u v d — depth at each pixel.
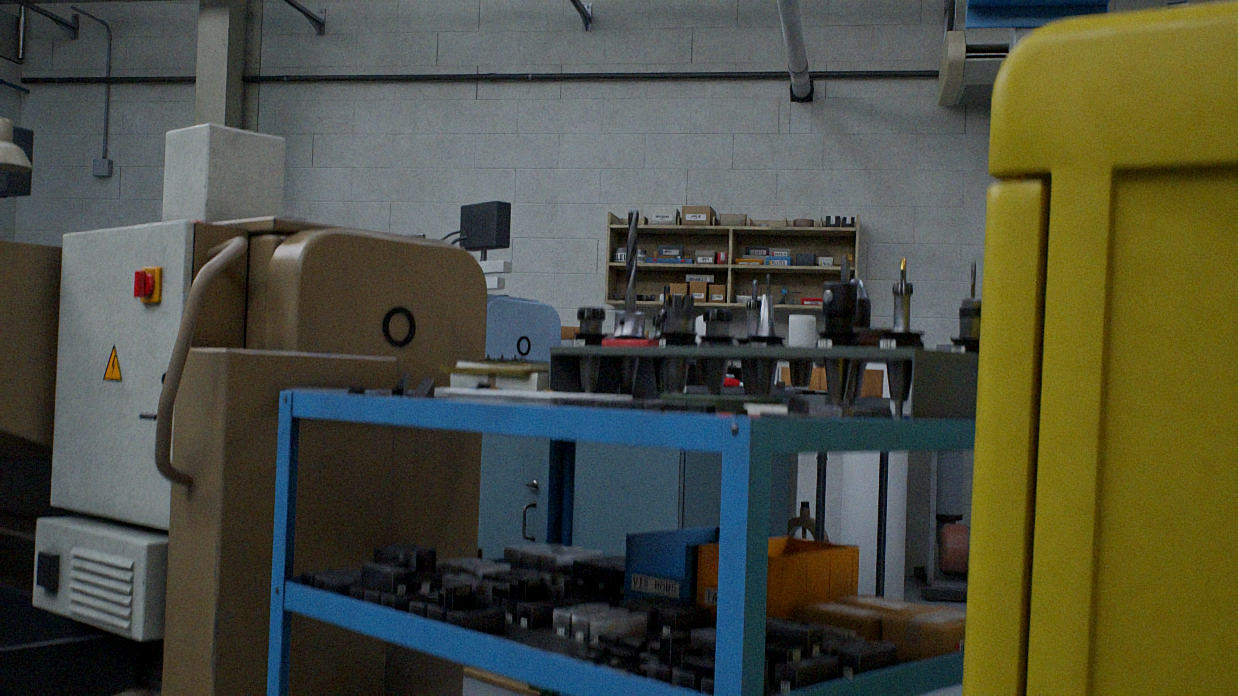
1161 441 1.001
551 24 7.120
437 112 7.229
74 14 7.665
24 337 2.626
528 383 2.184
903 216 6.732
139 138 7.569
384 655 2.436
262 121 7.427
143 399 2.393
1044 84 1.048
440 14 7.242
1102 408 1.018
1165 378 1.001
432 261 2.518
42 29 7.709
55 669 2.334
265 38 7.437
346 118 7.329
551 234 7.085
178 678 2.228
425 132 7.238
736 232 6.770
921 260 6.709
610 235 6.767
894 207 6.744
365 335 2.396
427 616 1.833
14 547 3.454
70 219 7.639
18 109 7.700
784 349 1.804
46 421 2.663
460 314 2.576
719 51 6.940
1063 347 1.031
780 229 6.583
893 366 1.704
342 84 7.341
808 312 6.811
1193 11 0.991
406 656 2.519
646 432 1.501
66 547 2.473
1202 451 0.984
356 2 7.340
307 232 2.363
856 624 1.800
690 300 2.002
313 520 2.307
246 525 2.202
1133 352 1.015
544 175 7.102
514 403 1.720
